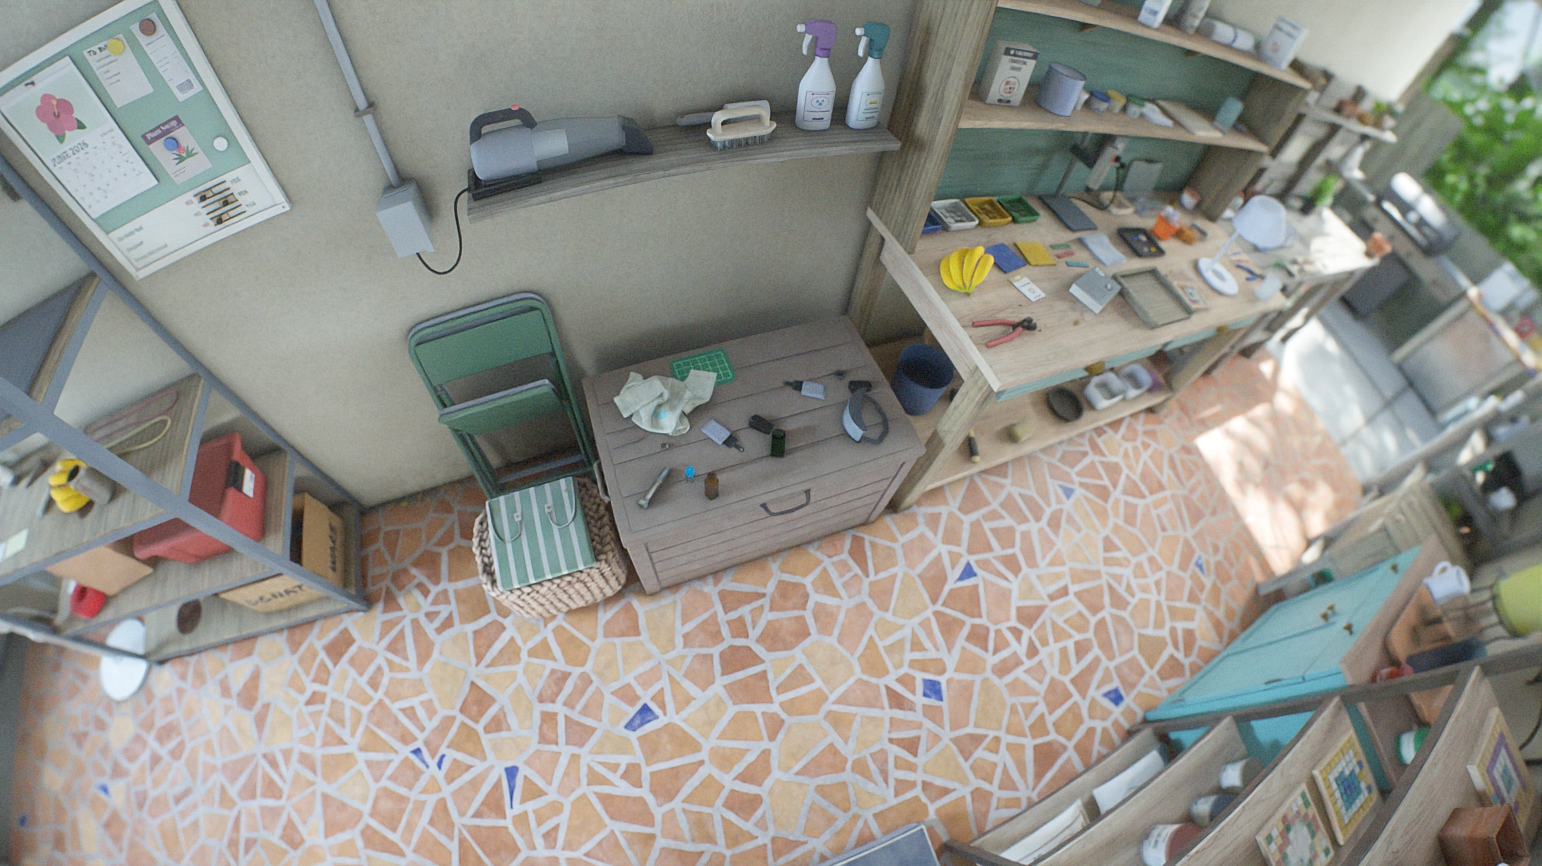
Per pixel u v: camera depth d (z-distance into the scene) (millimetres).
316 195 918
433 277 1237
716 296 1680
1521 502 1092
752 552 1802
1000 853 1316
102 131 554
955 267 1317
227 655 1609
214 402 1215
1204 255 1591
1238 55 999
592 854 1422
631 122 991
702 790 1538
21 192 518
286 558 1332
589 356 1718
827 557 1932
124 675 1463
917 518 2014
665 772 1562
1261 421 2346
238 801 1352
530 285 1386
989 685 1706
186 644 1517
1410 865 363
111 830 1180
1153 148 1557
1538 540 921
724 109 1088
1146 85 1283
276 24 609
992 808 1501
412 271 1195
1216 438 2266
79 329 682
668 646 1762
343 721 1552
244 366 1176
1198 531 2003
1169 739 1573
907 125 1203
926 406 1961
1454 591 832
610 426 1512
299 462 1582
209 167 736
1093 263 1475
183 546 1152
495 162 915
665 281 1552
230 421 1299
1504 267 1791
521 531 1522
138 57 508
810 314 1911
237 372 1179
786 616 1825
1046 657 1751
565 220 1251
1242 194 1840
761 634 1791
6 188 505
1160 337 1333
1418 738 675
